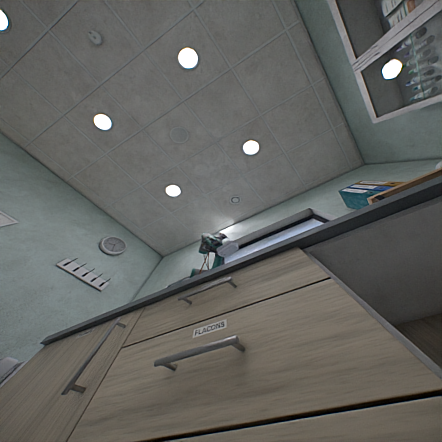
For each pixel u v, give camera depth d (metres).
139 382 0.247
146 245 2.315
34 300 1.061
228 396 0.179
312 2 1.193
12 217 1.270
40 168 1.773
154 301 0.446
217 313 0.297
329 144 1.762
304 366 0.170
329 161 1.842
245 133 1.709
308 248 0.361
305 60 1.449
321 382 0.154
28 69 1.465
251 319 0.251
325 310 0.211
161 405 0.203
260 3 1.292
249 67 1.468
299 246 0.365
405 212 0.318
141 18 1.326
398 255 0.356
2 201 1.288
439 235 0.333
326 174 1.908
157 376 0.242
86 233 1.687
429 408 0.116
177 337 0.291
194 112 1.622
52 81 1.505
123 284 1.633
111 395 0.250
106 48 1.406
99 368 0.316
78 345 0.434
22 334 0.931
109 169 1.867
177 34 1.369
